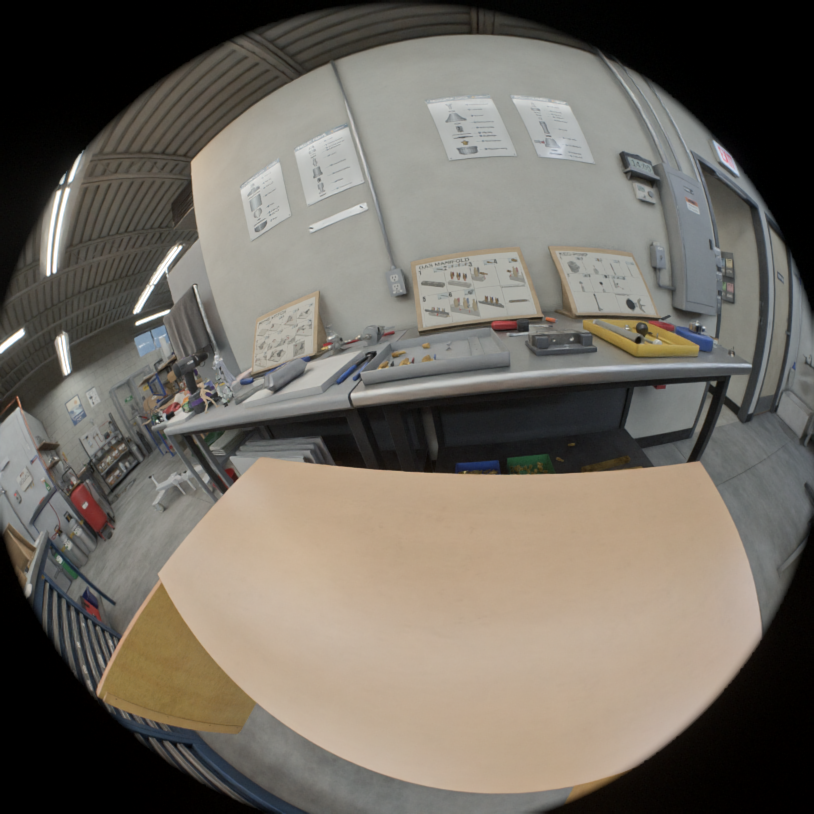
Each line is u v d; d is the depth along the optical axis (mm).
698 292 431
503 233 729
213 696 154
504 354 397
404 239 824
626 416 950
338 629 171
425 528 268
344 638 162
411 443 620
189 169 801
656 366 290
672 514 150
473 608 170
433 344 654
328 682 118
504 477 305
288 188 707
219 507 369
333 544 270
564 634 117
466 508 279
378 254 877
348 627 172
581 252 638
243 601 197
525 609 153
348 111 419
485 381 397
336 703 98
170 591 188
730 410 792
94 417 2169
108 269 1091
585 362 358
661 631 62
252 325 1164
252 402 583
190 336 1141
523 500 264
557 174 495
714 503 114
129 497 1998
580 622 120
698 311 481
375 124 487
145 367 3330
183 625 213
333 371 589
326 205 762
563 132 330
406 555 240
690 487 157
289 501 357
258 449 1166
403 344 673
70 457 1387
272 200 742
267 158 585
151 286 2002
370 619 179
